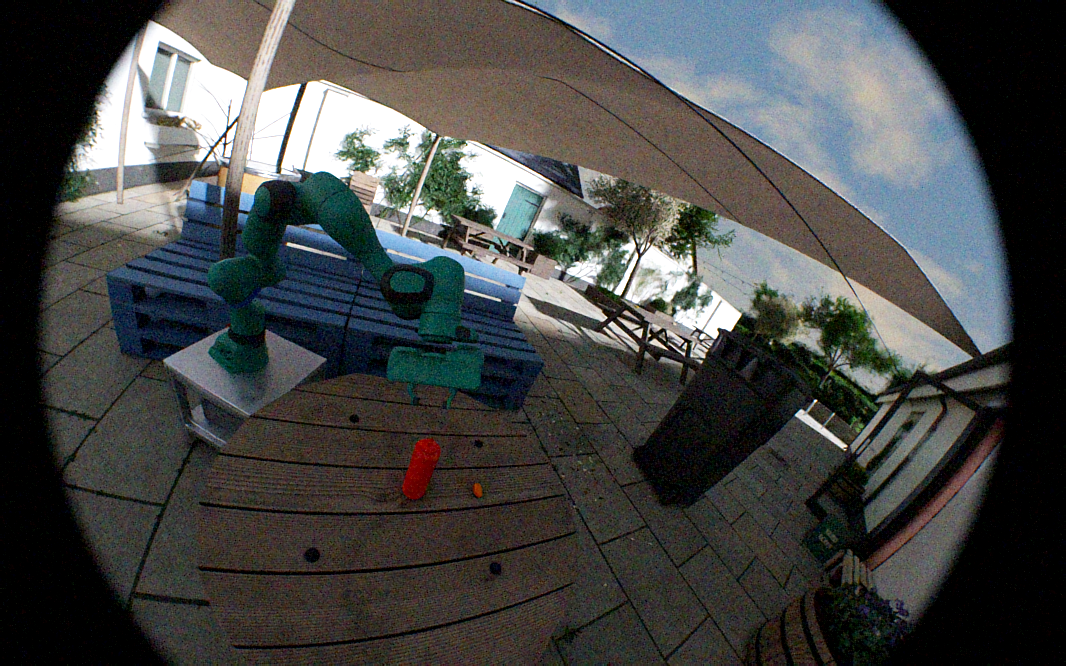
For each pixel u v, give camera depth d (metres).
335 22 1.116
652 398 3.330
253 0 0.921
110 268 1.002
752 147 1.292
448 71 1.842
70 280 0.733
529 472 0.812
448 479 0.672
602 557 1.183
